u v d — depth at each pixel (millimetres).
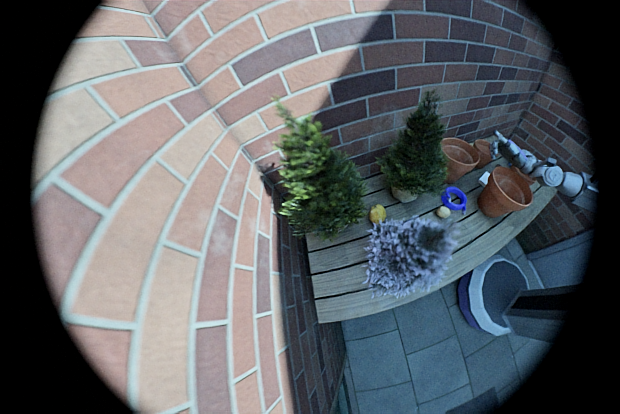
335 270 435
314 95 330
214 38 168
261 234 377
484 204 300
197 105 236
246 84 273
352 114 388
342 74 291
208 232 207
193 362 74
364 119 405
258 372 139
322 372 303
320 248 483
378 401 341
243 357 139
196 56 183
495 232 260
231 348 133
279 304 315
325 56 252
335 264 430
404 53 241
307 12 168
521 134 399
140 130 110
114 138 73
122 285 55
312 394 194
